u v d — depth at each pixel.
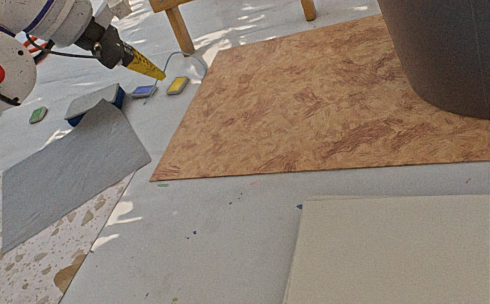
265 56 0.781
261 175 0.556
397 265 0.375
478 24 0.391
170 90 0.815
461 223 0.381
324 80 0.654
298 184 0.520
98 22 0.701
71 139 0.837
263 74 0.737
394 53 0.637
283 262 0.448
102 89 0.887
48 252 0.609
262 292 0.433
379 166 0.492
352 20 0.754
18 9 0.620
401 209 0.413
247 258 0.469
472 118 0.491
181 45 0.908
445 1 0.389
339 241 0.413
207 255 0.494
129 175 0.671
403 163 0.481
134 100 0.861
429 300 0.345
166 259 0.514
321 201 0.456
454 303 0.337
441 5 0.395
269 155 0.576
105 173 0.700
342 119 0.573
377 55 0.649
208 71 0.825
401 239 0.391
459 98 0.477
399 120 0.532
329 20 0.791
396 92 0.572
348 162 0.512
